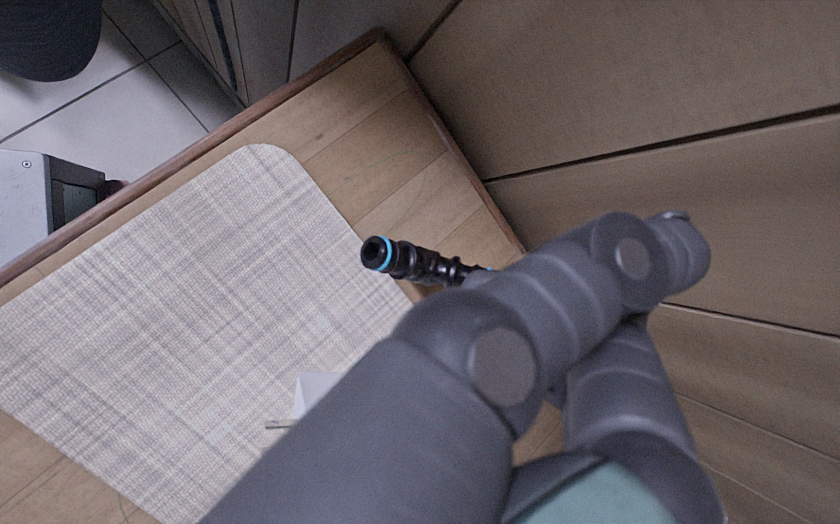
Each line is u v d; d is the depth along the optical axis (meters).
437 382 0.057
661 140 0.150
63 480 0.189
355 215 0.234
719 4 0.108
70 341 0.184
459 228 0.262
